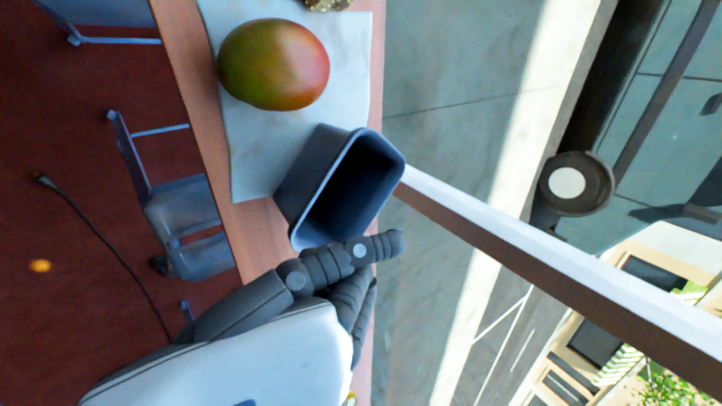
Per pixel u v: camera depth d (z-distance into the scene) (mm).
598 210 3549
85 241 1268
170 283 1581
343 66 476
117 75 1088
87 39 779
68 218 1198
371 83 523
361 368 1044
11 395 1379
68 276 1292
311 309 176
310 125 490
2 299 1197
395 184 478
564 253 431
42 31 943
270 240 551
